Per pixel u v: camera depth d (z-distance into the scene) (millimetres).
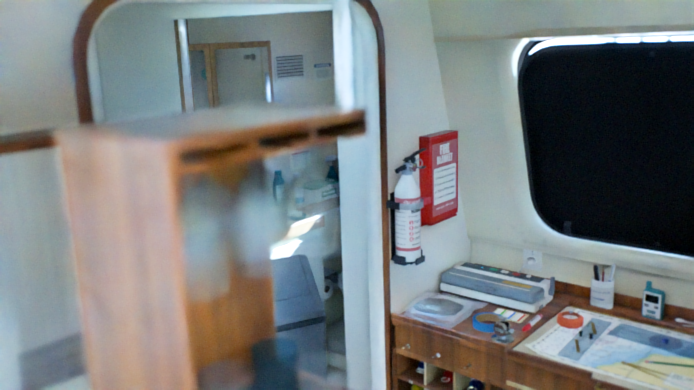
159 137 708
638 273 2213
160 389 775
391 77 2099
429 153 2234
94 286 826
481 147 2339
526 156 2287
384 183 2127
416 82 2202
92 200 788
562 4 1929
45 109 1297
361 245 2241
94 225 797
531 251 2436
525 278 2311
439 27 2214
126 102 2948
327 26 4106
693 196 2000
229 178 1013
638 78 1933
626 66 1939
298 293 2906
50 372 1230
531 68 2123
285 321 2837
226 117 857
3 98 1236
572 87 2068
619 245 2231
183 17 2590
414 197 2115
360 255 2252
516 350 1944
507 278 2337
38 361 1213
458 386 2129
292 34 3896
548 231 2373
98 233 794
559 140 2183
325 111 883
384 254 2176
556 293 2370
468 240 2585
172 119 856
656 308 2115
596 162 2141
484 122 2283
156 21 2701
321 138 862
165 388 768
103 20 2936
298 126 818
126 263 768
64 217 1218
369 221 2171
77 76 1330
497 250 2532
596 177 2166
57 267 1219
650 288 2129
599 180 2165
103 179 763
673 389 1729
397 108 2142
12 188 1142
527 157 2287
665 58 1863
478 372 2042
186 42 2690
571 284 2355
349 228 2260
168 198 691
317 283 3634
